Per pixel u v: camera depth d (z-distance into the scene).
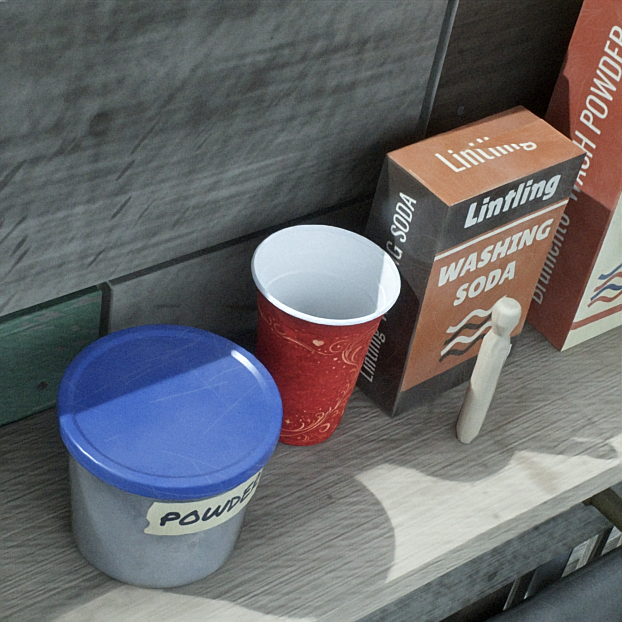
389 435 0.821
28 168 0.675
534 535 1.369
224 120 0.736
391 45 0.779
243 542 0.747
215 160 0.752
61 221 0.711
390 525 0.771
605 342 0.912
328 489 0.783
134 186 0.727
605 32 0.788
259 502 0.769
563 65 0.821
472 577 1.341
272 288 0.782
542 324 0.905
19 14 0.616
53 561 0.720
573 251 0.860
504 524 0.787
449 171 0.748
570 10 0.861
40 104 0.655
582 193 0.839
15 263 0.710
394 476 0.798
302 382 0.761
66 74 0.653
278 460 0.793
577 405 0.865
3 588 0.704
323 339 0.735
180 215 0.762
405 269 0.771
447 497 0.792
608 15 0.783
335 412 0.790
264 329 0.756
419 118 0.848
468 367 0.854
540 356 0.892
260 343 0.768
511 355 0.884
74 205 0.709
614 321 0.916
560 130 0.838
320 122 0.784
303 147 0.789
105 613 0.702
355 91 0.786
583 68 0.809
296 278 0.790
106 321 0.785
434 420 0.836
